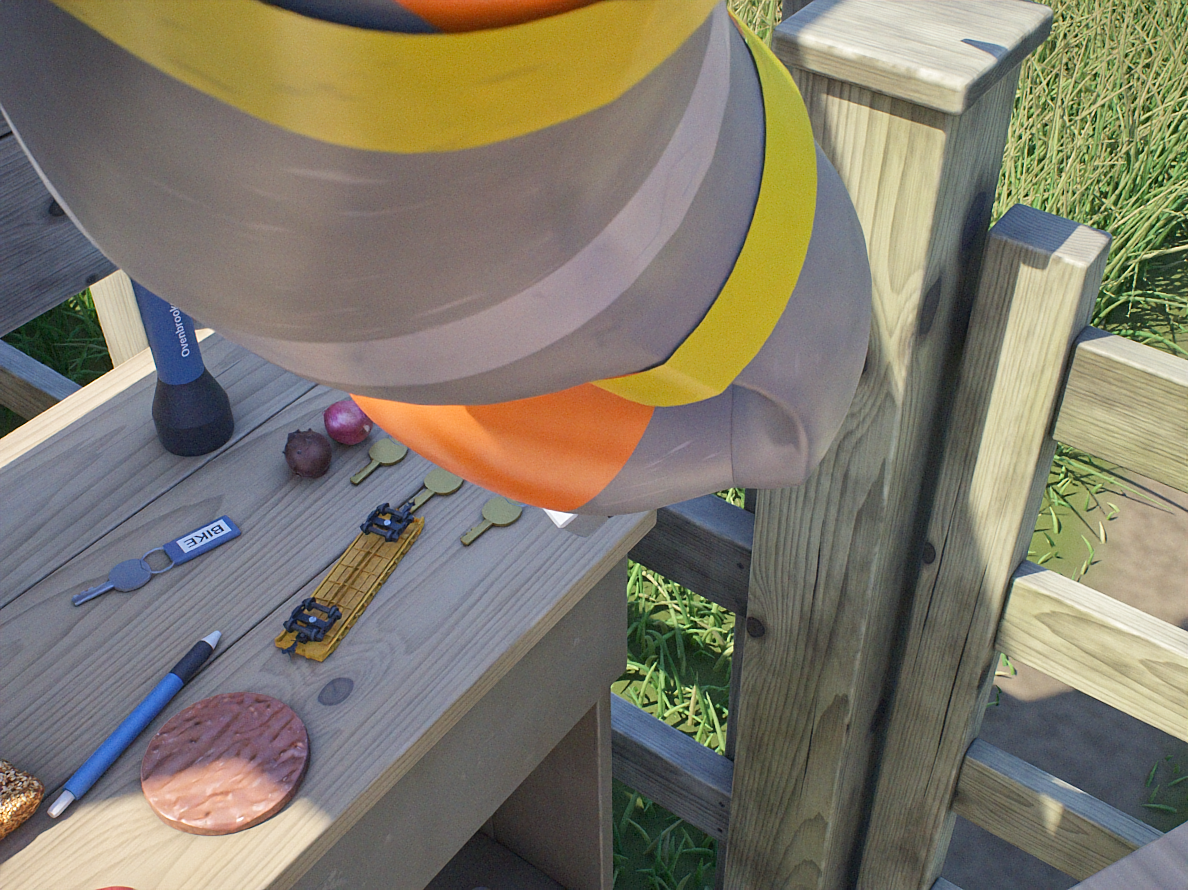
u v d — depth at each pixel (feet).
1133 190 9.250
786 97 1.107
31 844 2.396
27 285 3.053
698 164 0.892
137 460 3.142
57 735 2.569
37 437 3.203
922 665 3.580
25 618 2.786
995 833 3.818
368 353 0.846
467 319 0.818
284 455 3.082
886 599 3.423
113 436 3.205
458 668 2.684
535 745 3.116
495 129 0.536
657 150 0.800
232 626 2.767
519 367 0.938
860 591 3.291
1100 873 2.390
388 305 0.763
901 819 3.998
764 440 1.385
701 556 3.860
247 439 3.194
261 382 3.352
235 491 3.063
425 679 2.664
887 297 2.765
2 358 6.186
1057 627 3.262
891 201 2.634
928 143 2.517
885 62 2.447
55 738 2.564
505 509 2.999
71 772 2.510
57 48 0.622
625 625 3.268
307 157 0.568
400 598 2.821
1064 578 3.256
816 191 1.122
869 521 3.143
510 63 0.468
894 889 4.213
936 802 3.857
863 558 3.222
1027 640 3.343
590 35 0.469
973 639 3.415
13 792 2.405
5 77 0.710
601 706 3.487
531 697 3.002
